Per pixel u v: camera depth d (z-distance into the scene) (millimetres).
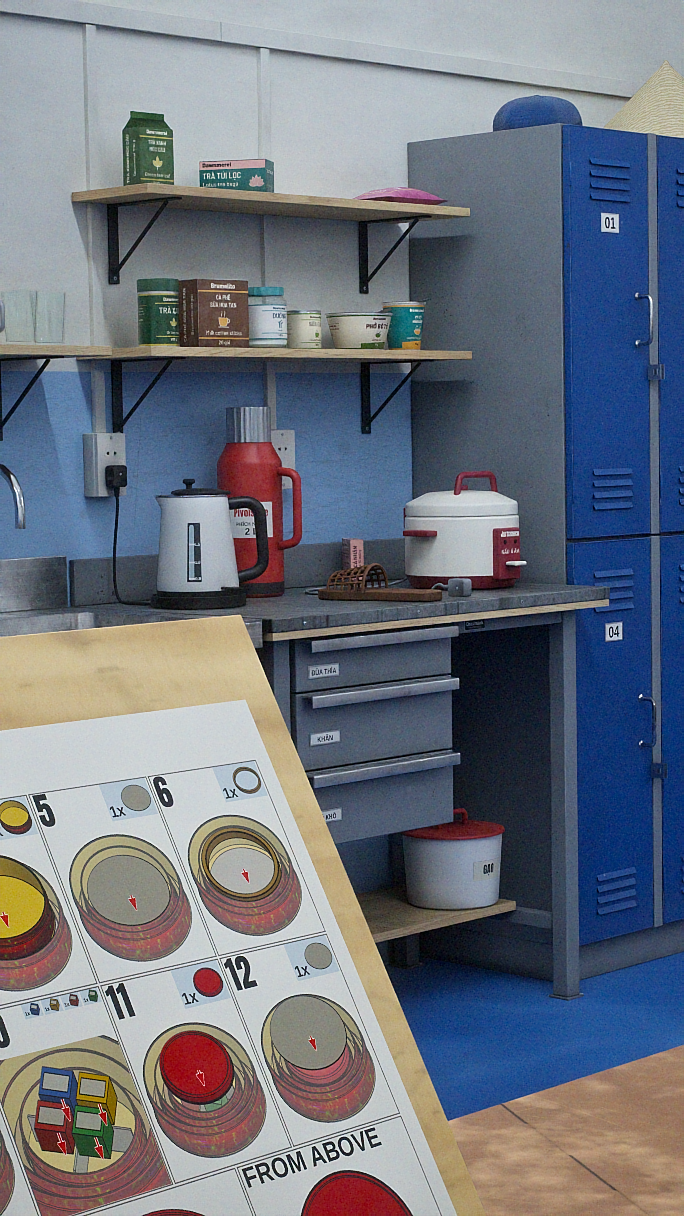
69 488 4666
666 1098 1390
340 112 5151
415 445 5340
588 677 5107
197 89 4859
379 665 4560
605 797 5165
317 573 5132
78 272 4660
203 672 1135
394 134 5272
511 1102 1387
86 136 4654
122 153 4726
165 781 1086
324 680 4456
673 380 5276
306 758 4431
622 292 5136
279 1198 1013
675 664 5324
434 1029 4782
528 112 5209
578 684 5084
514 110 5224
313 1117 1046
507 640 5193
